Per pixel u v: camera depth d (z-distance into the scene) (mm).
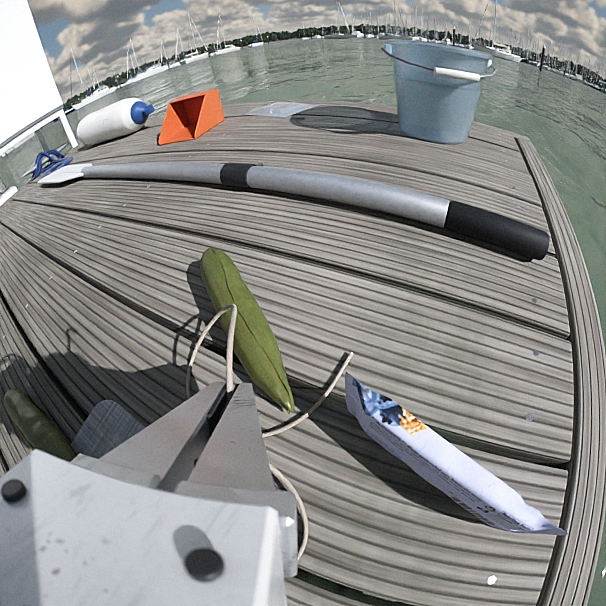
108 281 317
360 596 122
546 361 197
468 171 408
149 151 643
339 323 248
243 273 297
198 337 258
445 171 407
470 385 198
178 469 77
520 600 86
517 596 89
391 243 305
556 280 250
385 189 312
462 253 287
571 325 217
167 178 462
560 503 123
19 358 249
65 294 314
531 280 254
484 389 194
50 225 478
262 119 667
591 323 210
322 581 135
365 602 112
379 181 393
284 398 191
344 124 578
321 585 126
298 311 260
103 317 279
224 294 232
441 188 374
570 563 90
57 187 664
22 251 434
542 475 141
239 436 93
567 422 160
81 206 497
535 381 189
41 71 976
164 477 67
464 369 207
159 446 81
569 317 225
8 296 338
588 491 119
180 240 349
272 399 210
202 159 523
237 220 360
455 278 266
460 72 338
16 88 884
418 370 213
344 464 175
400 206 308
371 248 302
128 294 297
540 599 83
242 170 382
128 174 506
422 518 144
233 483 68
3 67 726
